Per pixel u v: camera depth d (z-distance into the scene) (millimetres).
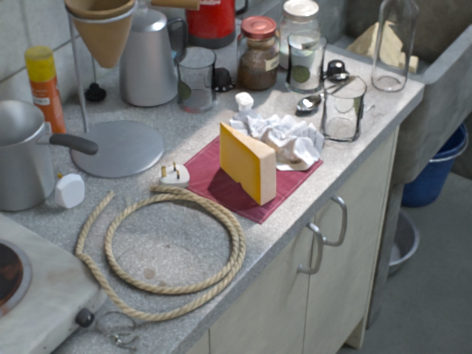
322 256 1504
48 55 1394
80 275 1162
